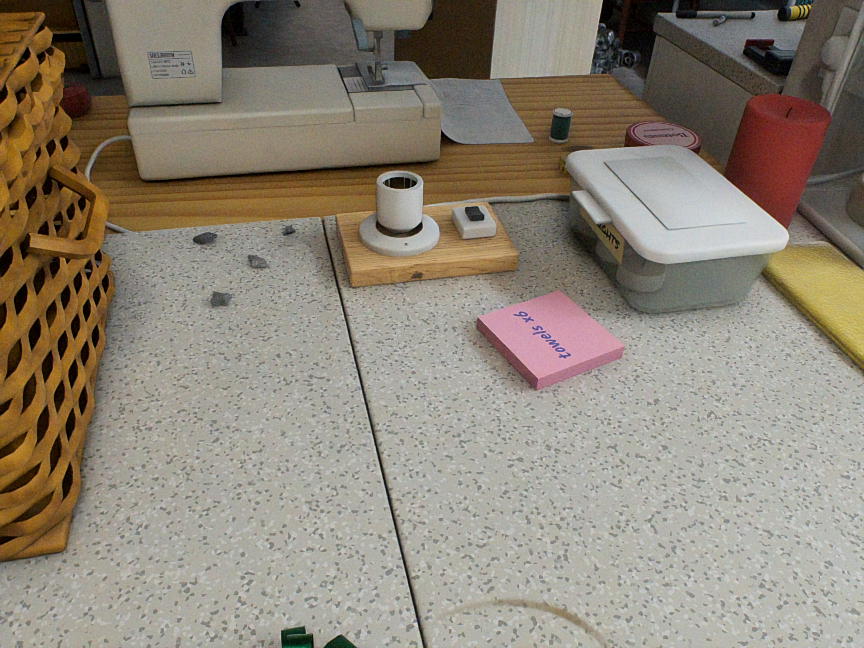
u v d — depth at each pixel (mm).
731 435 460
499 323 523
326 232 637
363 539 387
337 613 353
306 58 3540
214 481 414
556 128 1035
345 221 615
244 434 443
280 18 4053
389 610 356
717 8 3699
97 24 3062
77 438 400
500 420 462
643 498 417
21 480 399
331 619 351
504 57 2147
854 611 366
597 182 585
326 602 358
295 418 456
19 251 350
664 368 509
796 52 950
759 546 394
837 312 559
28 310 346
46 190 515
